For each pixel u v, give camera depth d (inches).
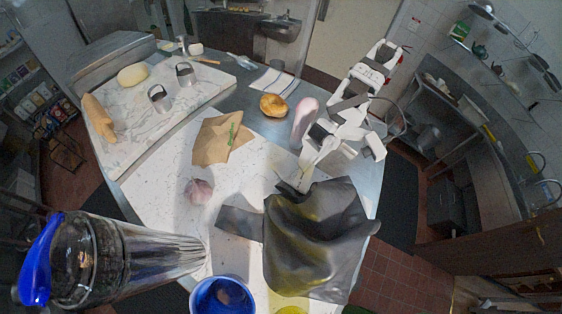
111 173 9.57
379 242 41.34
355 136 7.88
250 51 74.55
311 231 9.75
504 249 12.74
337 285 8.32
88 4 24.40
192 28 94.41
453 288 28.83
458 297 26.18
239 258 8.99
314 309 7.40
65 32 23.68
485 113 34.90
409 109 60.85
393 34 43.81
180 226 9.48
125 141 11.60
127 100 14.94
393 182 55.45
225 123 14.50
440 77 42.01
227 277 5.87
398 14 37.35
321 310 7.36
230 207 10.13
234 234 9.21
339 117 8.36
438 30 32.18
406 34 40.97
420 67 45.32
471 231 34.45
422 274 34.12
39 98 26.30
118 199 9.38
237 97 18.39
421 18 33.40
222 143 13.05
